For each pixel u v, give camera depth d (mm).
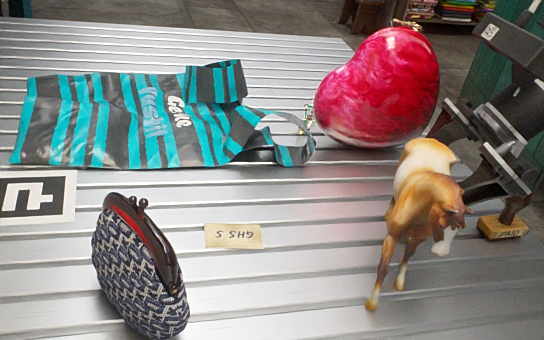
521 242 586
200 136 641
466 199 494
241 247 505
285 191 599
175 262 356
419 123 675
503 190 467
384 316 460
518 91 483
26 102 598
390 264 521
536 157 2156
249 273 479
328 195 605
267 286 469
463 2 4042
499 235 573
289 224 558
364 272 517
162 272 354
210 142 644
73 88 698
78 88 699
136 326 389
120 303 393
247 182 606
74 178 558
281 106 785
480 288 518
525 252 571
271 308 452
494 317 484
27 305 411
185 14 3590
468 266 536
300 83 870
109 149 587
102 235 395
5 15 3060
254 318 436
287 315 444
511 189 455
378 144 688
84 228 495
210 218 537
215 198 567
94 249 415
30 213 501
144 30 967
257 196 582
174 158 603
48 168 572
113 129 621
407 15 3951
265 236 526
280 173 629
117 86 736
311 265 501
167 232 521
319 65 955
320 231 547
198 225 526
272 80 863
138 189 559
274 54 966
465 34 4280
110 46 878
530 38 429
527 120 480
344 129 663
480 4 4149
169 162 599
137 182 569
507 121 485
